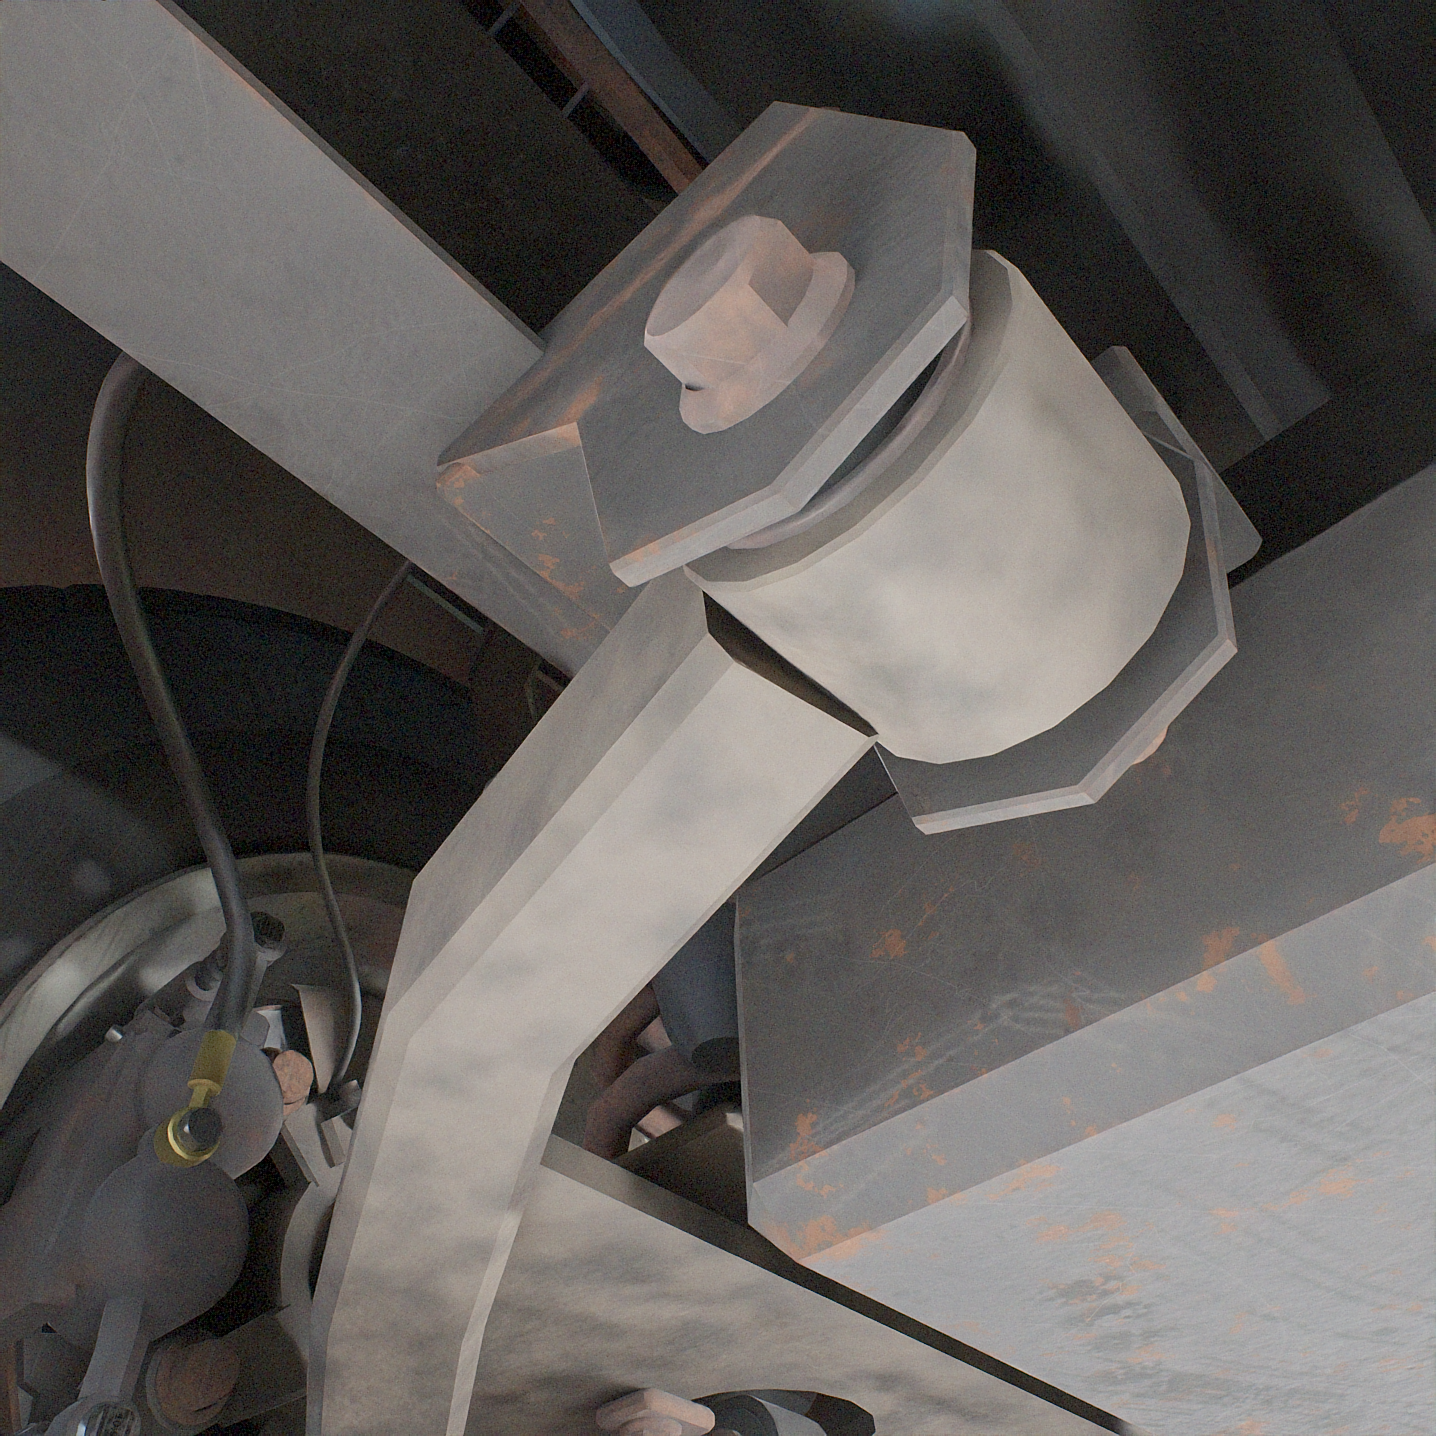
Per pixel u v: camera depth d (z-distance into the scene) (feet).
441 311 0.787
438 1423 0.977
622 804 0.602
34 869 1.541
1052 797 0.575
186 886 1.771
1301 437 1.185
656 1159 0.993
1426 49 1.167
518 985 0.674
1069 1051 0.681
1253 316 1.692
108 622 1.822
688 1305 0.976
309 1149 1.743
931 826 0.629
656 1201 0.885
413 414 0.836
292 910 1.993
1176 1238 0.769
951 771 0.631
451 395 0.827
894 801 0.898
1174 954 0.662
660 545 0.497
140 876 1.727
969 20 1.459
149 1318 1.349
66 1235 1.367
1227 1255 0.787
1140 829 0.725
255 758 1.908
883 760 0.676
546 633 0.973
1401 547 0.707
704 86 1.249
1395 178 1.394
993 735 0.560
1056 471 0.497
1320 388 1.745
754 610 0.536
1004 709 0.547
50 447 2.264
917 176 0.521
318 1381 0.938
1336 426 1.161
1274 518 1.150
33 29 0.667
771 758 0.593
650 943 0.663
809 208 0.596
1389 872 0.603
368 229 0.749
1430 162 1.303
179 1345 1.455
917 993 0.777
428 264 0.765
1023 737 0.559
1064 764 0.577
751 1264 0.930
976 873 0.799
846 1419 1.252
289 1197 1.702
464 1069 0.713
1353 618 0.703
